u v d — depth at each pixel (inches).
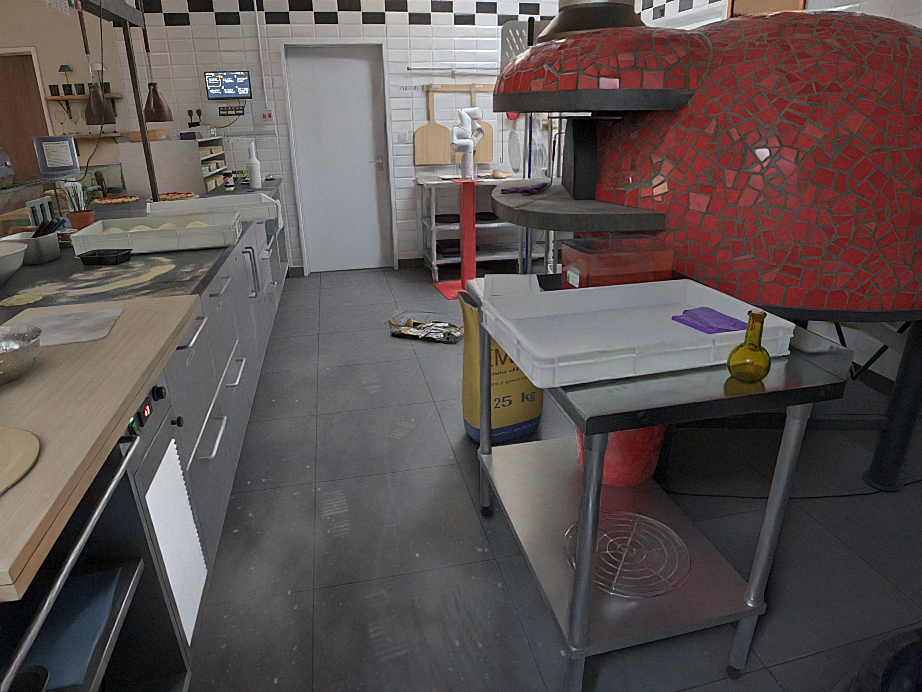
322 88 198.94
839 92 62.23
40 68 174.06
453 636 64.64
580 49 73.40
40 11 168.66
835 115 62.07
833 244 64.90
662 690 57.62
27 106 180.31
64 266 80.72
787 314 69.46
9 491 28.96
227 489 78.98
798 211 64.78
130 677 52.07
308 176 208.36
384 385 126.68
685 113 70.29
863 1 112.23
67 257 86.41
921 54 63.52
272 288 155.01
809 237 65.28
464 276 191.95
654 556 61.14
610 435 69.78
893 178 61.64
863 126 61.34
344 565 75.41
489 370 76.05
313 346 149.05
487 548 78.16
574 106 73.35
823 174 62.86
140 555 47.75
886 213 62.85
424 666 60.99
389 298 187.68
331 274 218.06
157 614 50.22
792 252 66.52
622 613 54.07
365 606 68.88
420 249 223.03
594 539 46.25
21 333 44.79
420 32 195.62
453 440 104.71
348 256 222.01
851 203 62.96
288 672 60.30
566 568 59.82
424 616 67.38
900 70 62.10
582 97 72.46
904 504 84.21
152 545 48.48
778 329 47.44
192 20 179.23
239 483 92.86
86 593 43.86
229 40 183.67
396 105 202.46
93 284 70.87
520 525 66.40
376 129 207.81
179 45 180.91
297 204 206.46
